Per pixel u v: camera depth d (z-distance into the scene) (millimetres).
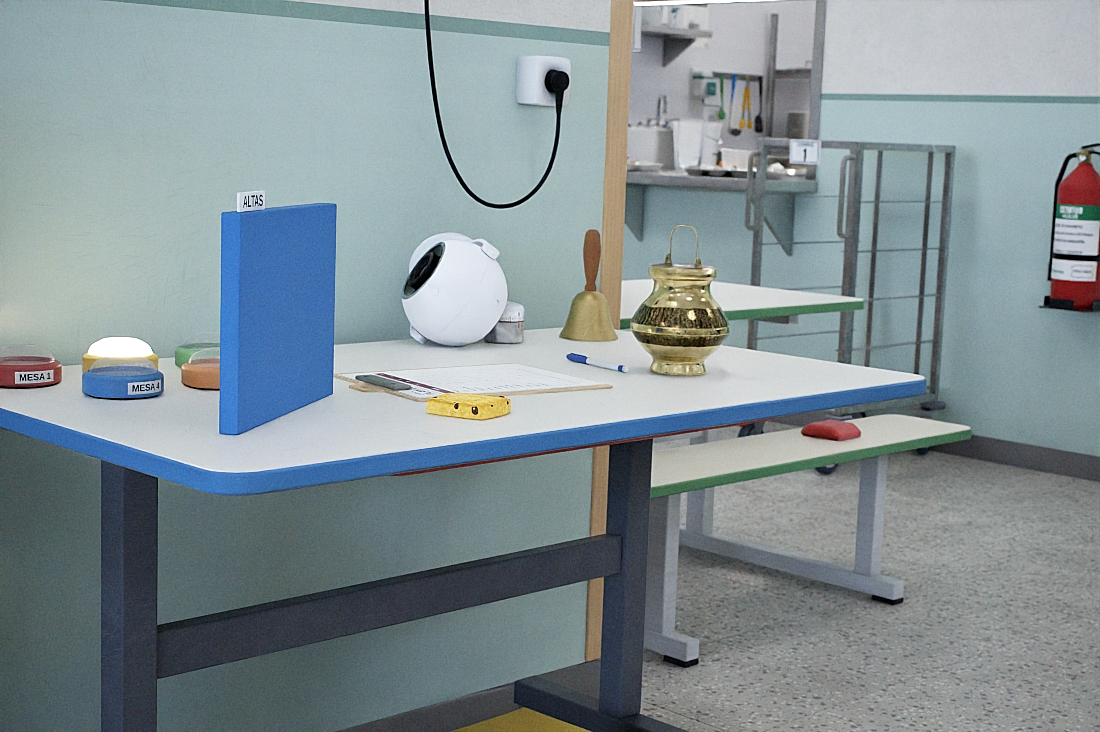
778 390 2206
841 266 5983
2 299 2177
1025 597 3913
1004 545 4420
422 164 2646
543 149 2828
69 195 2226
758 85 9919
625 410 2000
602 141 2925
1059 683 3290
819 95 5989
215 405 1929
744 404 2089
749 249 6275
